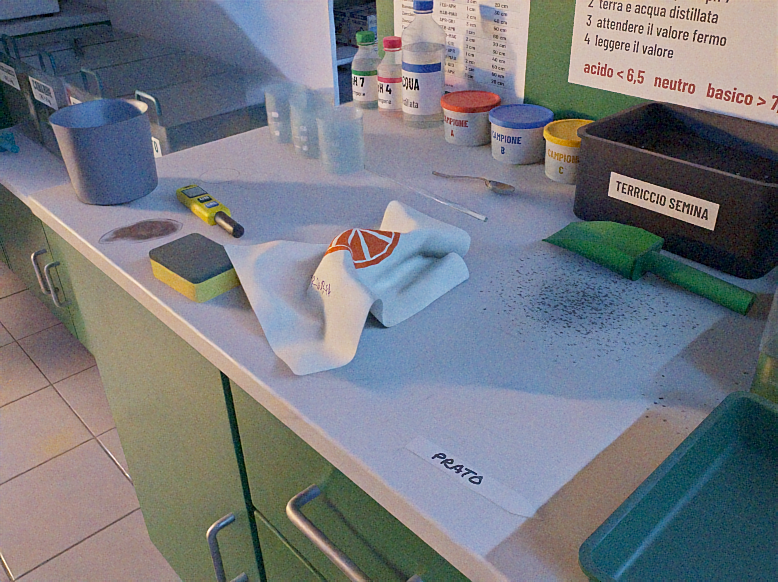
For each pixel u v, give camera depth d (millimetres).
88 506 1625
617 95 1009
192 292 742
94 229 909
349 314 643
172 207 960
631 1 943
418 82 1153
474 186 989
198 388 834
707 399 594
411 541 576
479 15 1137
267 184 1018
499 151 1058
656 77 956
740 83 879
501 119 1029
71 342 2190
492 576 462
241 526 913
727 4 856
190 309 739
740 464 525
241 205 959
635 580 445
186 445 962
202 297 744
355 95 1297
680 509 491
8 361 2116
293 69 1653
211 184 1025
